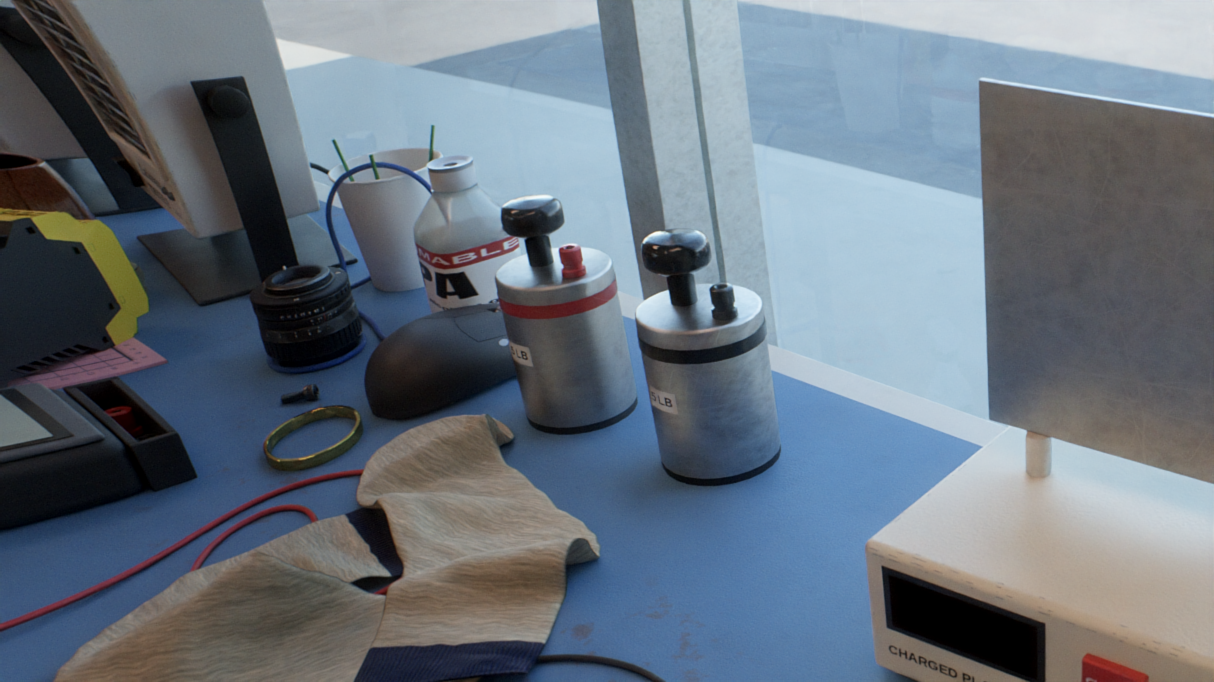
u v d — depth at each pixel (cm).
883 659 48.1
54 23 81.6
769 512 59.2
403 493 55.9
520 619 50.4
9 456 54.3
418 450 59.2
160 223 93.8
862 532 58.0
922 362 242.4
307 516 56.8
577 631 50.5
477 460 61.2
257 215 79.8
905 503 60.4
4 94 90.6
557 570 51.5
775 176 348.4
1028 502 48.4
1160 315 44.1
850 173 353.5
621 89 95.0
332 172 78.7
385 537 55.3
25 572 52.2
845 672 49.0
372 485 57.9
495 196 326.5
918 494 61.2
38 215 69.5
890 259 292.7
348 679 46.3
